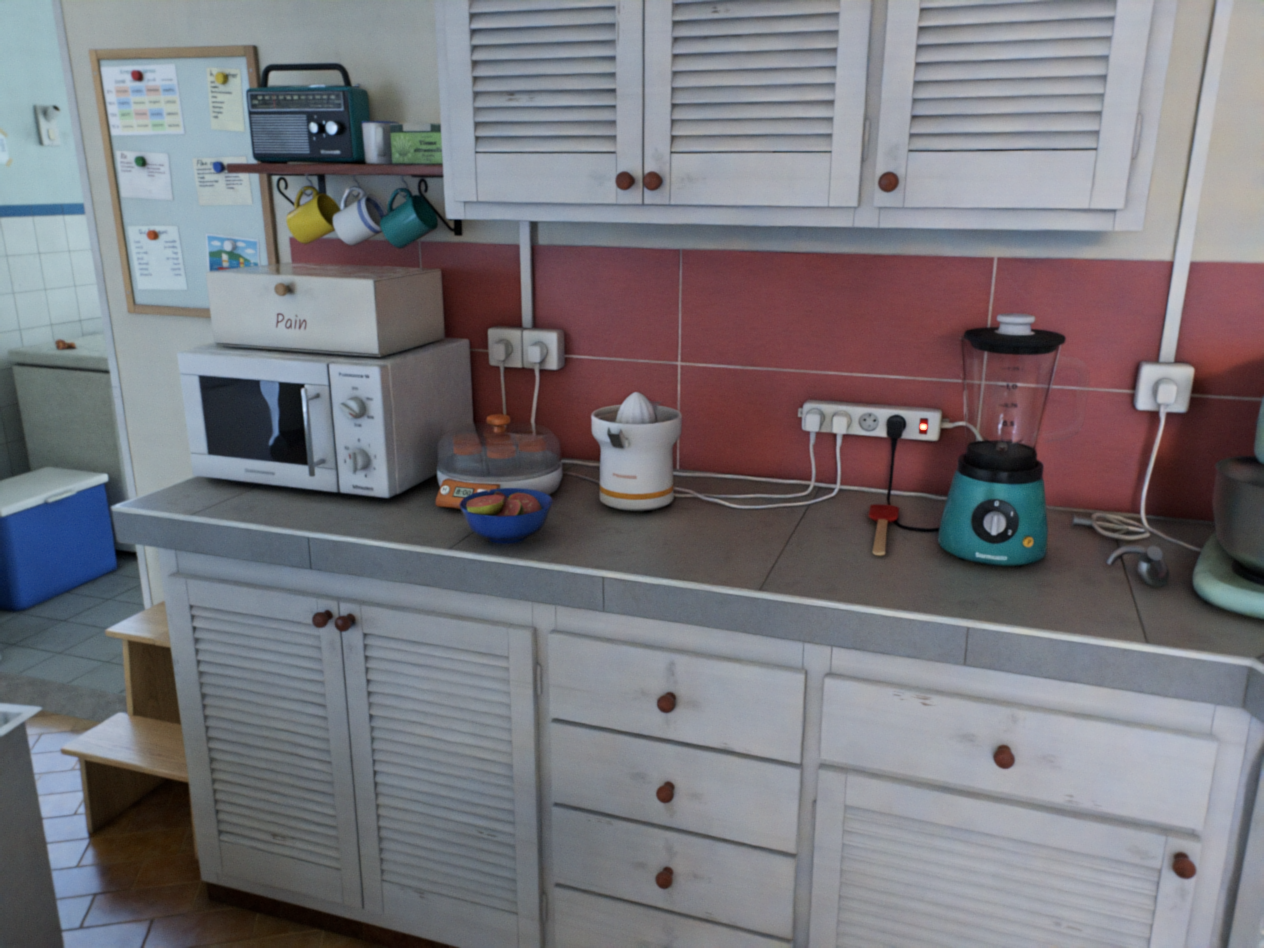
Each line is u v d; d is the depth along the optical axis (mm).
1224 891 1521
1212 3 1668
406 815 1993
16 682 3233
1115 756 1502
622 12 1645
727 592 1566
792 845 1722
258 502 1965
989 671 1550
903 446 2009
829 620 1524
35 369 4110
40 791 2672
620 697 1755
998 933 1648
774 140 1631
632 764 1784
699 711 1711
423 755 1935
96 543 4024
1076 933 1597
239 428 2026
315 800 2057
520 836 1907
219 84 2292
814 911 1740
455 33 1745
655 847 1815
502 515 1717
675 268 2063
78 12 2372
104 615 3713
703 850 1783
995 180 1534
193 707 2095
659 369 2132
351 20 2159
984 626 1449
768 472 2115
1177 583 1596
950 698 1561
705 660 1681
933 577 1613
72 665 3342
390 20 2130
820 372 2025
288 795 2089
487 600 1816
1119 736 1492
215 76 2274
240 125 2303
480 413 2301
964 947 1668
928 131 1547
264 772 2089
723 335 2068
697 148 1666
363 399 1902
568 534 1797
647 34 1642
